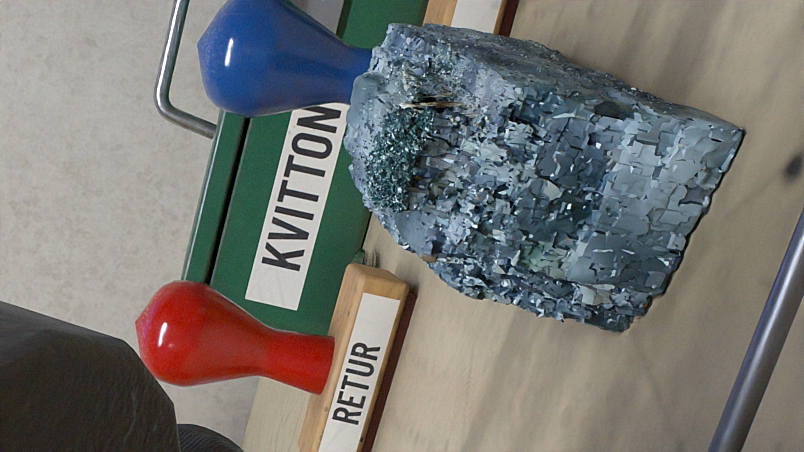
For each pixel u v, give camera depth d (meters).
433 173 0.140
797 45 0.118
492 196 0.136
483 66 0.147
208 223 0.376
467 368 0.214
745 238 0.120
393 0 0.353
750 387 0.088
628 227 0.133
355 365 0.275
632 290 0.137
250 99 0.252
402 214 0.157
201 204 0.375
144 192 0.621
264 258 0.375
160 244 0.628
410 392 0.256
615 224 0.133
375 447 0.280
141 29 0.596
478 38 0.184
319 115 0.363
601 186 0.132
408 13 0.353
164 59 0.445
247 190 0.372
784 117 0.118
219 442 0.105
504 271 0.142
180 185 0.617
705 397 0.120
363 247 0.372
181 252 0.628
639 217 0.132
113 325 0.646
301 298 0.377
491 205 0.137
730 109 0.130
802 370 0.103
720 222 0.126
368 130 0.171
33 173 0.627
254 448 0.563
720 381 0.118
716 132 0.125
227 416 0.652
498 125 0.133
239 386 0.645
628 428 0.137
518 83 0.132
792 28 0.120
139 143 0.613
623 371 0.143
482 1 0.239
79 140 0.618
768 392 0.108
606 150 0.131
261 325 0.288
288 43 0.245
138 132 0.612
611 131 0.130
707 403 0.120
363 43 0.357
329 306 0.376
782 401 0.106
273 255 0.375
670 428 0.127
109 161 0.619
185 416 0.655
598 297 0.139
